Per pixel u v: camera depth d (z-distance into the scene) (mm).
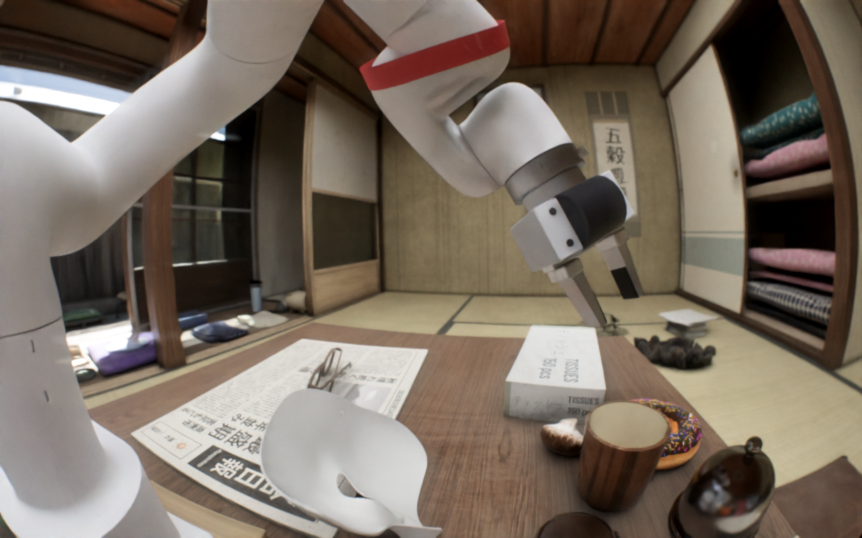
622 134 2165
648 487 158
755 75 1291
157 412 253
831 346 386
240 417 284
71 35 689
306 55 1811
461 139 263
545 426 244
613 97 2167
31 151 53
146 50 1287
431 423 313
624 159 2174
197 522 120
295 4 127
